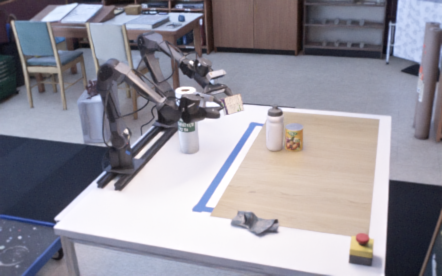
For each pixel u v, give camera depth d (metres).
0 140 4.528
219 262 1.576
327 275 1.469
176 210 1.812
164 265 2.878
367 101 5.014
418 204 3.312
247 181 1.974
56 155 4.204
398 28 5.756
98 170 3.934
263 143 2.272
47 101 5.411
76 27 5.153
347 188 1.894
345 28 6.492
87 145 4.354
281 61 6.354
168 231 1.698
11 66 5.496
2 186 3.767
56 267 2.897
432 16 5.357
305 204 1.808
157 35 2.334
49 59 5.102
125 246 1.674
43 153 4.249
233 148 2.242
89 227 1.737
